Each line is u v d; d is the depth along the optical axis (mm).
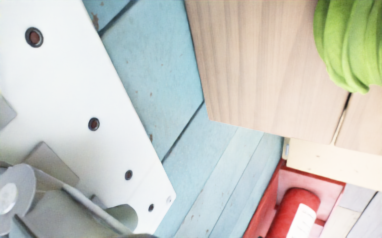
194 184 377
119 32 189
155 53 227
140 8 198
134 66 212
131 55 205
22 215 61
